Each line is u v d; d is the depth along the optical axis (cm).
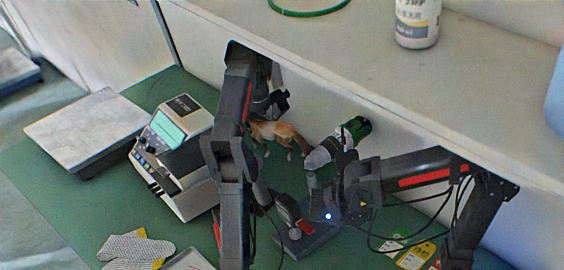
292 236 120.1
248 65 96.9
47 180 143.6
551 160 58.9
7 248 240.5
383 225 126.0
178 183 120.3
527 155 59.7
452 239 98.8
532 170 58.2
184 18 155.4
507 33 78.0
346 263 118.9
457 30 79.4
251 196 100.4
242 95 94.4
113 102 152.4
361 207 85.3
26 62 331.6
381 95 69.1
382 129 119.5
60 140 141.6
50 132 144.3
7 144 293.2
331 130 136.3
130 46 212.8
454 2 82.6
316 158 112.0
